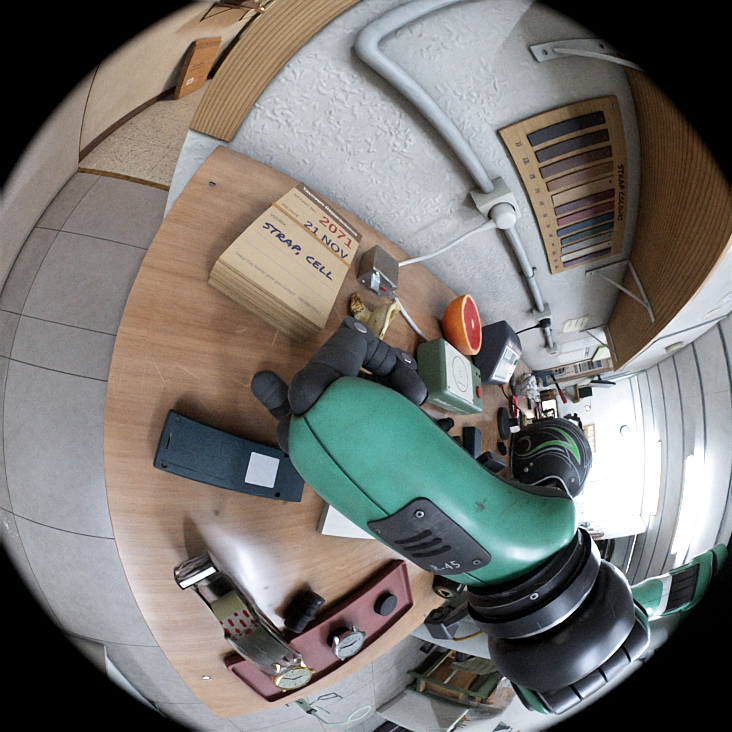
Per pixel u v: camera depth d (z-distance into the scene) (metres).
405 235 0.373
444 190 0.277
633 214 0.204
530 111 0.127
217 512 0.124
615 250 0.307
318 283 0.186
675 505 0.877
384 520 0.073
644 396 2.344
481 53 0.072
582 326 0.734
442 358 0.295
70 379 0.420
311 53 0.086
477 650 0.300
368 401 0.079
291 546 0.152
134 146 0.534
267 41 0.058
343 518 0.185
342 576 0.172
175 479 0.111
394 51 0.089
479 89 0.120
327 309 0.188
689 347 0.906
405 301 0.354
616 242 0.284
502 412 0.581
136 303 0.112
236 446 0.128
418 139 0.200
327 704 0.462
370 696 0.662
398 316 0.329
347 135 0.196
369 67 0.109
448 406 0.333
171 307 0.131
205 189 0.155
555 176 0.205
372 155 0.225
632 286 0.355
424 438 0.075
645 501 1.864
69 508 0.285
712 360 0.529
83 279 0.470
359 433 0.076
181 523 0.104
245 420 0.157
